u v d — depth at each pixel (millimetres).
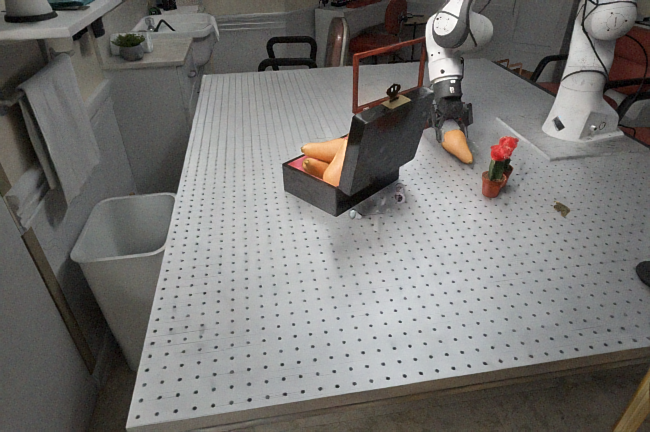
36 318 1217
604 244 889
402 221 966
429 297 772
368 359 665
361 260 858
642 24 2833
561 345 682
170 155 2207
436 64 1197
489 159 1206
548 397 1530
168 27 2711
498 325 717
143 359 671
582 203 1017
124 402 1536
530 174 1134
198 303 768
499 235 919
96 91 1815
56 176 1323
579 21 1186
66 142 1341
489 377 657
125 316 1464
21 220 1180
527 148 1260
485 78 1808
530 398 1528
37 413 1174
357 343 691
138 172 2230
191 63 2345
